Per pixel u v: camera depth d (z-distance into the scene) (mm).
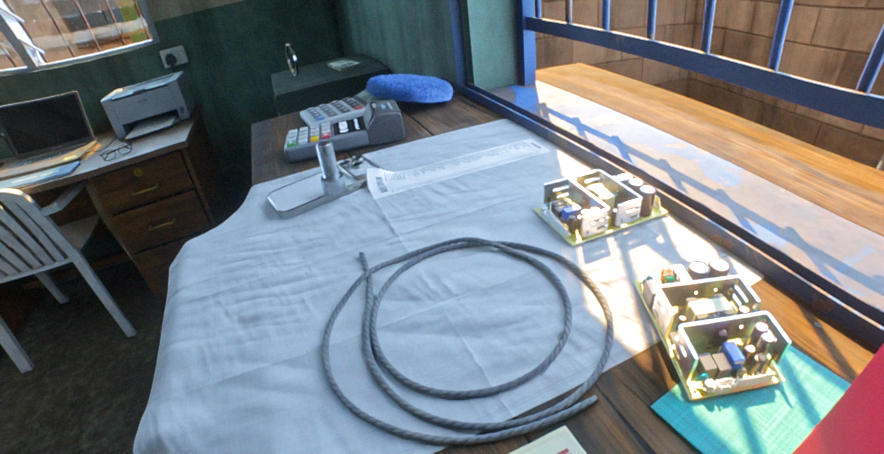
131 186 1504
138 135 1622
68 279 2121
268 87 2159
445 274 409
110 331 1748
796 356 283
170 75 1810
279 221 519
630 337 325
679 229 435
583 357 315
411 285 400
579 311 355
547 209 467
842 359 277
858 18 2105
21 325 1814
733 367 271
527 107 786
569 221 430
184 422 282
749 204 462
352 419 287
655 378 292
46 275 1836
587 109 756
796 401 253
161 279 1737
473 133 698
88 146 1606
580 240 426
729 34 2893
